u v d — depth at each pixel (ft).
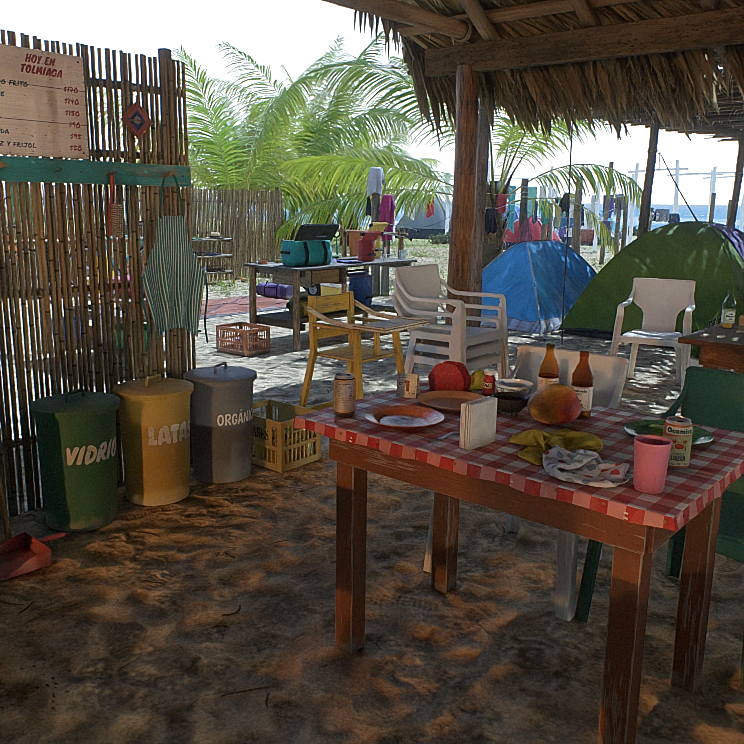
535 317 27.761
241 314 30.834
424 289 16.735
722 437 7.081
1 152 10.311
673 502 5.518
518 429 7.218
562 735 6.816
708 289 24.694
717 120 36.070
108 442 10.728
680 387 19.759
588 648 8.140
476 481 6.518
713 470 6.198
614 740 6.121
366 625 8.519
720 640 8.338
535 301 27.976
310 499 12.040
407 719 6.983
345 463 7.482
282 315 24.712
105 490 10.806
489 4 17.437
